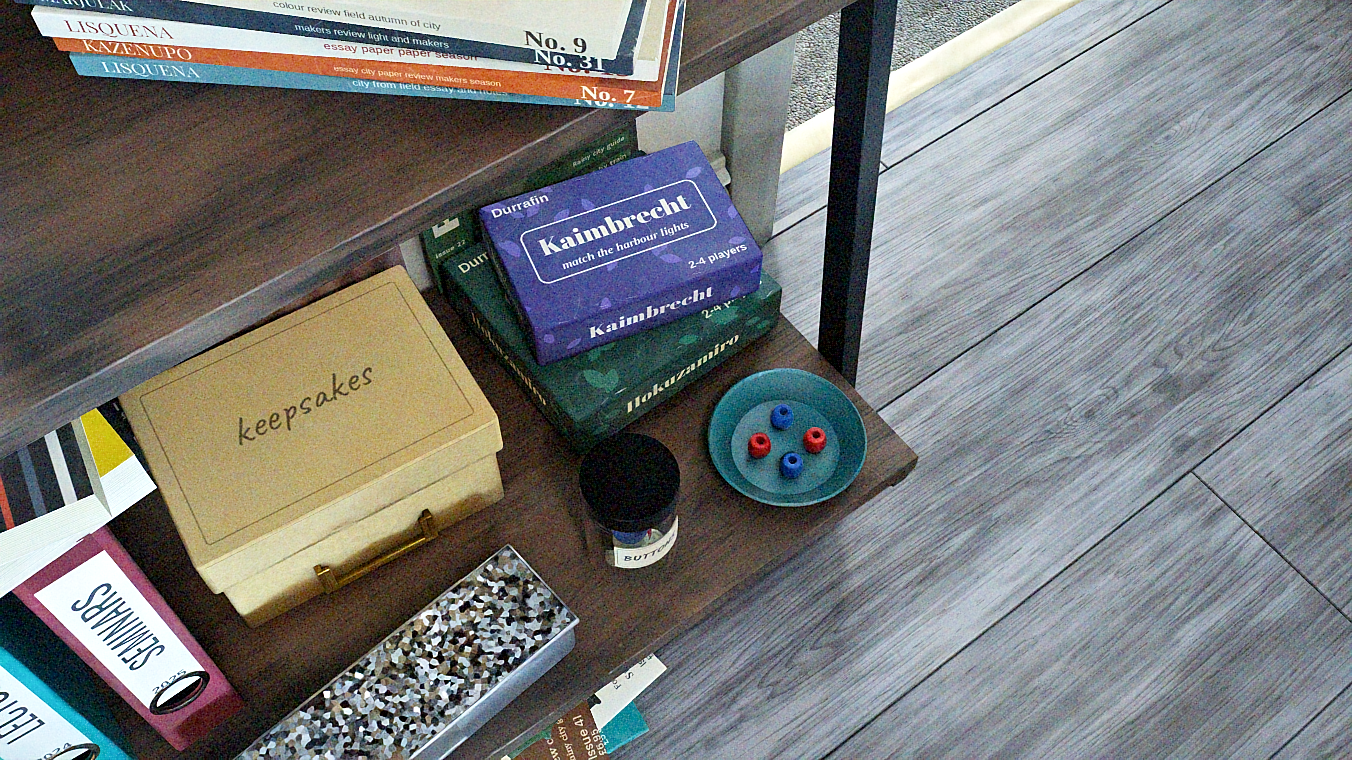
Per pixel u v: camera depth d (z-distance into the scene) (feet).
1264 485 3.461
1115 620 3.251
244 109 1.559
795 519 2.661
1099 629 3.238
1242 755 3.073
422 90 1.562
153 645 2.085
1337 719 3.122
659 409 2.796
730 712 3.114
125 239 1.452
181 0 1.468
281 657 2.490
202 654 2.209
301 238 1.456
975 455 3.498
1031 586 3.297
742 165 3.457
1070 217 3.942
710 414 2.791
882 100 2.270
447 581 2.578
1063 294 3.787
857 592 3.283
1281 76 4.276
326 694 2.313
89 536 1.790
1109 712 3.125
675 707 3.118
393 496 2.401
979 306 3.760
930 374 3.636
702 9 1.661
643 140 3.197
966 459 3.491
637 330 2.662
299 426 2.385
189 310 1.402
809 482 2.692
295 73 1.553
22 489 1.643
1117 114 4.172
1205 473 3.478
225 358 2.462
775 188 3.693
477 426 2.390
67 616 1.881
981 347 3.684
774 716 3.110
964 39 4.329
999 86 4.230
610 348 2.683
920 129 4.124
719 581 2.586
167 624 2.072
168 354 1.405
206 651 2.494
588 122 1.574
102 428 1.771
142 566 2.585
